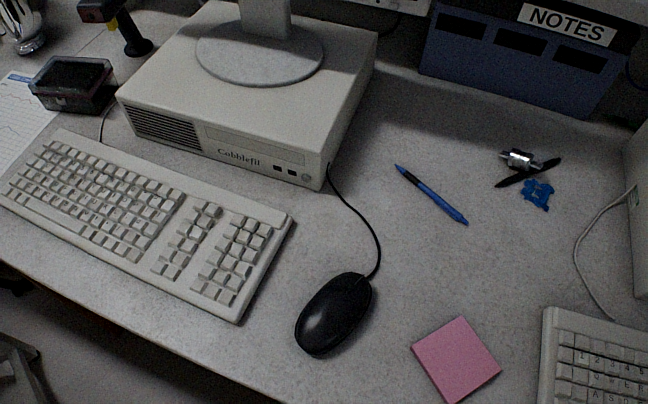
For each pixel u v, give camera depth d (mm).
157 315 463
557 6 529
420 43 780
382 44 776
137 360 1173
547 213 550
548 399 393
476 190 572
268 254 491
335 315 433
